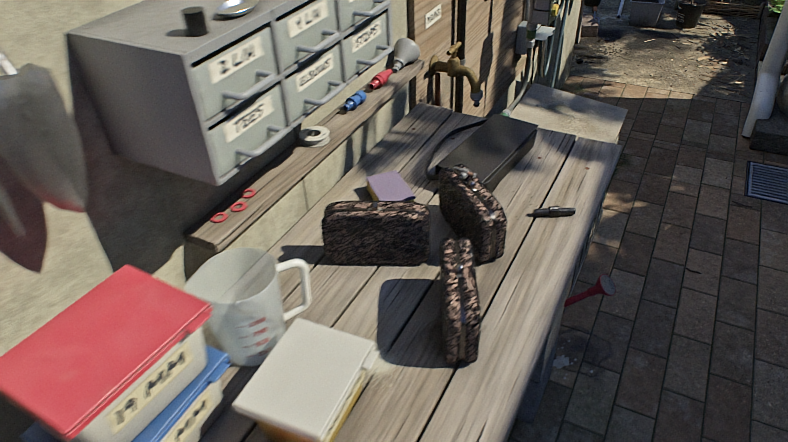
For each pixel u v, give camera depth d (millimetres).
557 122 1967
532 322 879
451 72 1485
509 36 2064
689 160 2647
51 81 555
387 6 905
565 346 1843
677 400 1674
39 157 557
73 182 592
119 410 598
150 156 693
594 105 2072
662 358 1795
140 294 676
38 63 619
